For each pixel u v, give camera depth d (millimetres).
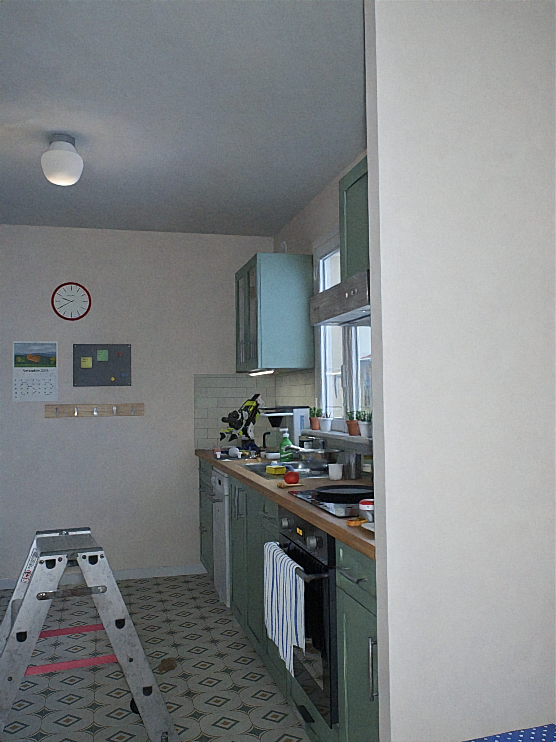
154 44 2347
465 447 1675
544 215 1763
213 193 4064
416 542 1630
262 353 4076
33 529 4659
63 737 2560
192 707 2793
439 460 1655
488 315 1708
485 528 1679
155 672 3156
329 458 3236
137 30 2256
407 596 1618
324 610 2084
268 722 2654
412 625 1618
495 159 1734
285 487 2798
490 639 1668
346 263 2686
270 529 2851
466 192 1708
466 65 1725
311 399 4240
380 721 1651
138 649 2314
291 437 4154
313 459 3232
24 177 3722
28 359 4697
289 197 4168
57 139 3120
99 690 2969
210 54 2421
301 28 2259
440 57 1707
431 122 1692
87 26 2228
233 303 5087
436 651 1631
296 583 2288
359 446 3455
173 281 4980
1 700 2151
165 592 4459
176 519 4907
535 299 1745
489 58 1743
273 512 2832
